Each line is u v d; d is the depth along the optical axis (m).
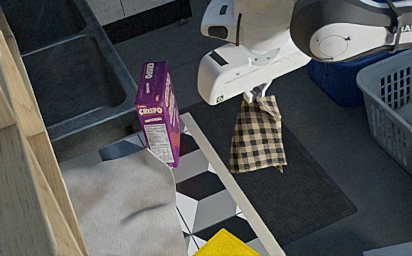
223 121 2.845
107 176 1.431
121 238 1.281
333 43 0.694
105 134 1.600
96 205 1.367
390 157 2.514
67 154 1.639
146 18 3.509
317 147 2.625
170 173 1.387
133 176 1.417
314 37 0.695
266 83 0.948
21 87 0.765
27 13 2.295
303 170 2.527
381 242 2.203
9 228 0.367
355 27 0.682
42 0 2.290
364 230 2.255
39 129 0.814
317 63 2.802
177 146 1.421
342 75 2.624
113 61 1.779
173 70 3.236
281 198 2.429
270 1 0.765
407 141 2.294
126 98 1.631
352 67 2.540
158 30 3.571
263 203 2.424
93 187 1.413
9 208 0.380
